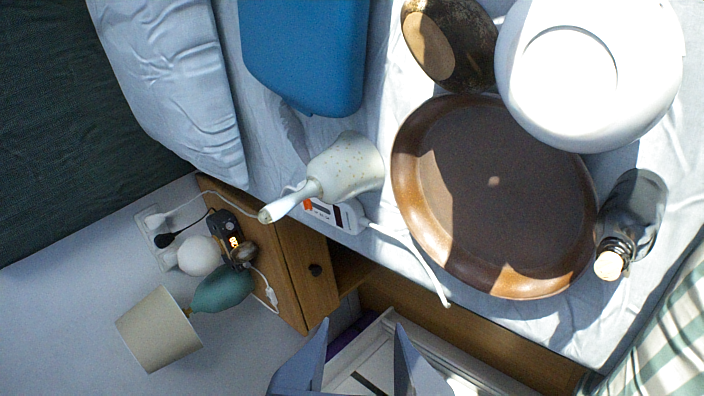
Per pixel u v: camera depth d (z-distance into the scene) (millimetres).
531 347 1211
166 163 972
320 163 422
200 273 958
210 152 583
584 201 284
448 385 194
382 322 1669
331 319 1818
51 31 681
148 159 931
